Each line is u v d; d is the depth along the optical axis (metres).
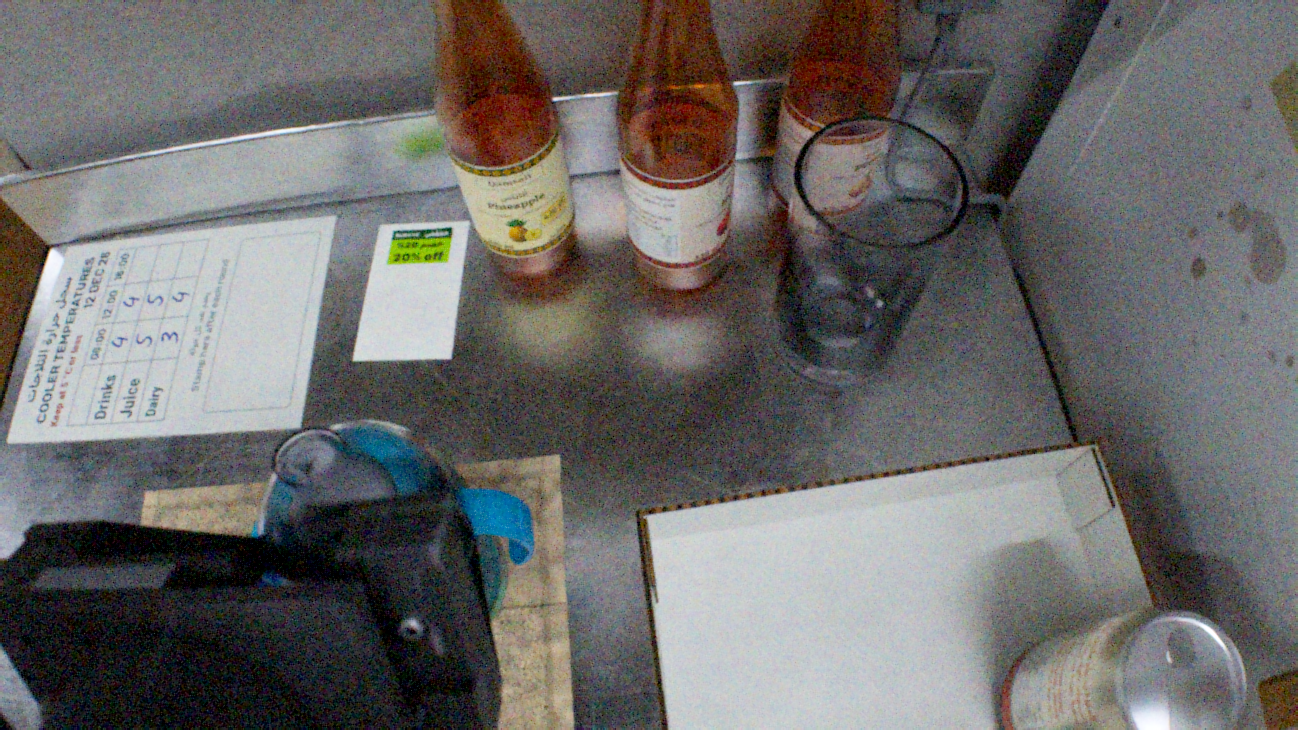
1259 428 0.306
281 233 0.489
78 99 0.415
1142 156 0.373
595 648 0.368
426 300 0.463
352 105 0.458
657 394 0.431
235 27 0.395
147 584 0.159
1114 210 0.406
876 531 0.388
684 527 0.376
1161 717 0.240
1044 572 0.375
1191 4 0.313
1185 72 0.328
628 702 0.356
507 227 0.419
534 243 0.435
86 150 0.453
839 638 0.364
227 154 0.448
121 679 0.138
